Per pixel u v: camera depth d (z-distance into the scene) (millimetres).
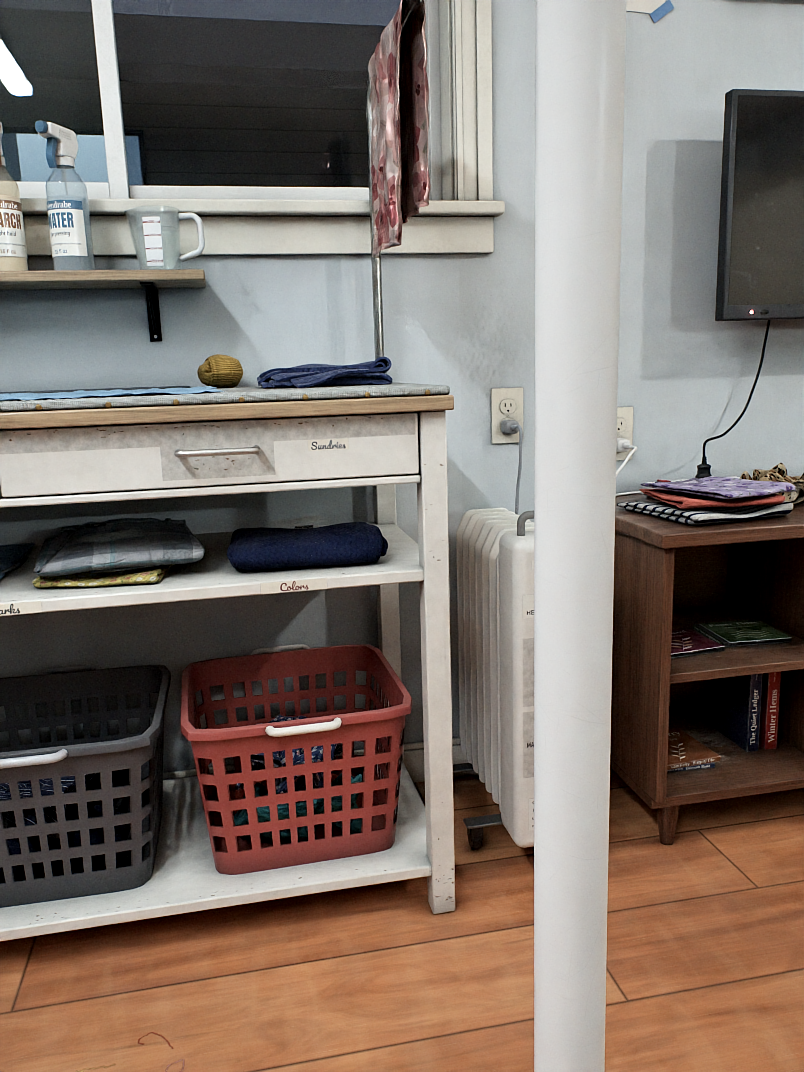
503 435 1787
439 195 1741
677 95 1730
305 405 1213
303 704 1816
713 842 1622
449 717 1371
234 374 1564
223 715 1785
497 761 1579
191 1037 1190
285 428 1236
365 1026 1199
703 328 1837
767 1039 1155
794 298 1739
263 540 1341
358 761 1406
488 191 1673
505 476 1810
